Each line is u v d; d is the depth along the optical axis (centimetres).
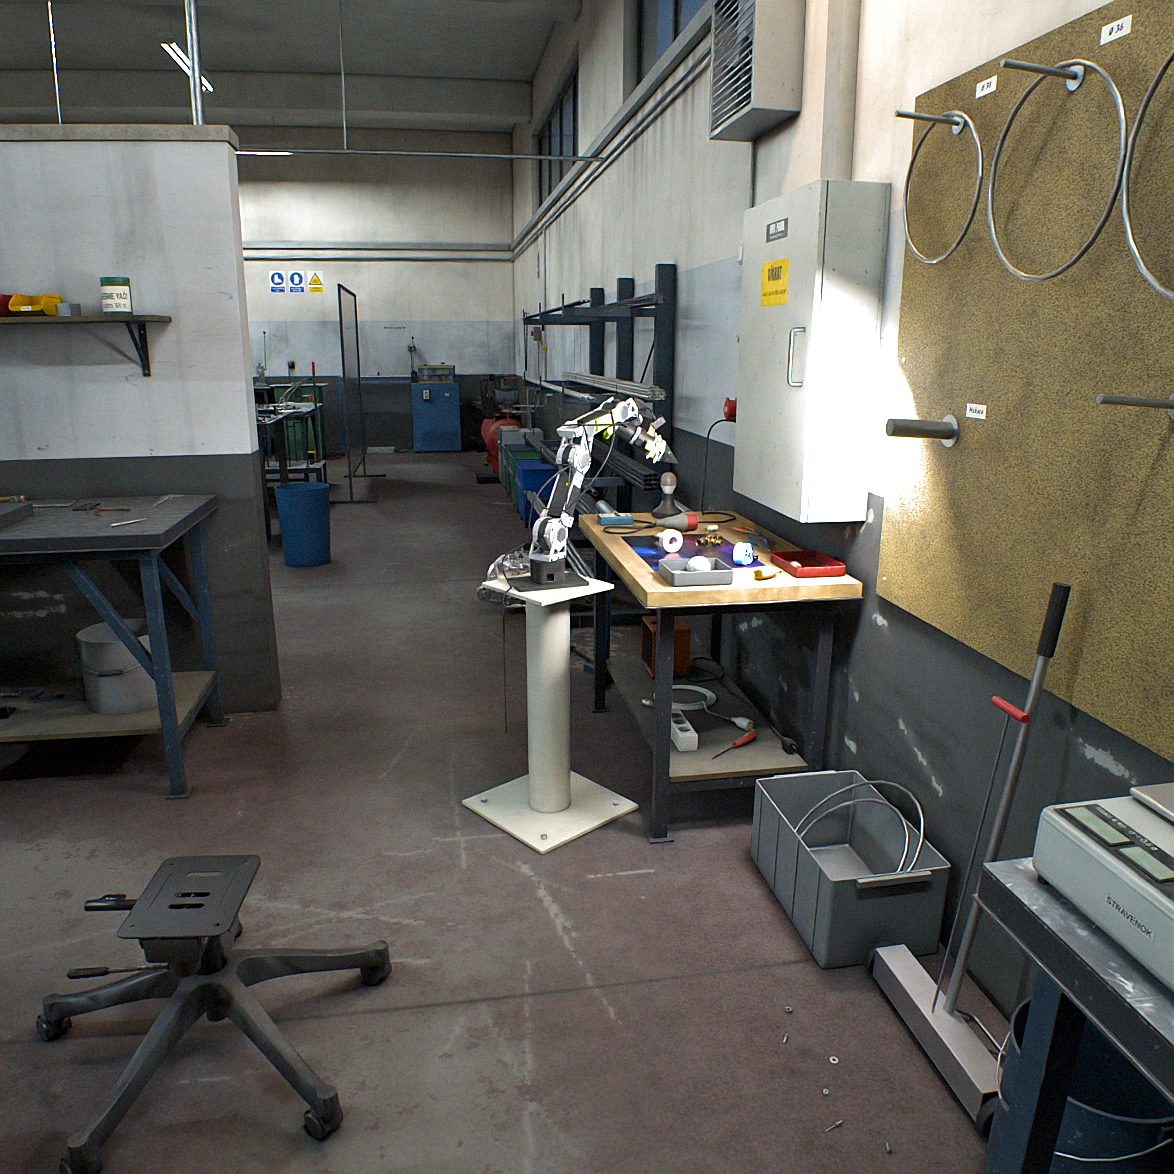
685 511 351.6
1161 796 85.7
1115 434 145.2
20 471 303.2
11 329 290.8
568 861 243.7
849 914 196.9
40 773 289.1
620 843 252.8
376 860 243.2
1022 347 167.9
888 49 213.0
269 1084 166.7
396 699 355.1
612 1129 158.0
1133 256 138.7
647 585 234.7
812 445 230.9
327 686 368.1
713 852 248.3
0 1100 159.8
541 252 889.1
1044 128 157.3
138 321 286.9
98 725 274.7
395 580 535.0
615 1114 161.3
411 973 198.7
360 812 268.5
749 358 268.0
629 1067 172.4
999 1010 185.9
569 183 682.9
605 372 588.3
